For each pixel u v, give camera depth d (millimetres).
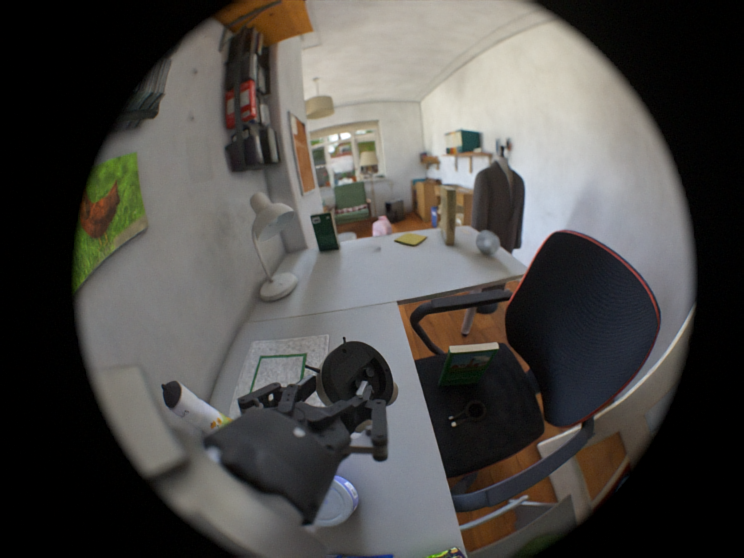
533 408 362
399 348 435
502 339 1164
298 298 649
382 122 3056
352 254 909
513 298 493
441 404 474
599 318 208
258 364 399
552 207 1048
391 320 518
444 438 378
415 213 4192
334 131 3130
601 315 203
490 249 748
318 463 59
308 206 1167
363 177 3880
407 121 3086
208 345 355
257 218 447
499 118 1209
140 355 103
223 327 446
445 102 1996
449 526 82
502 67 692
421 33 612
